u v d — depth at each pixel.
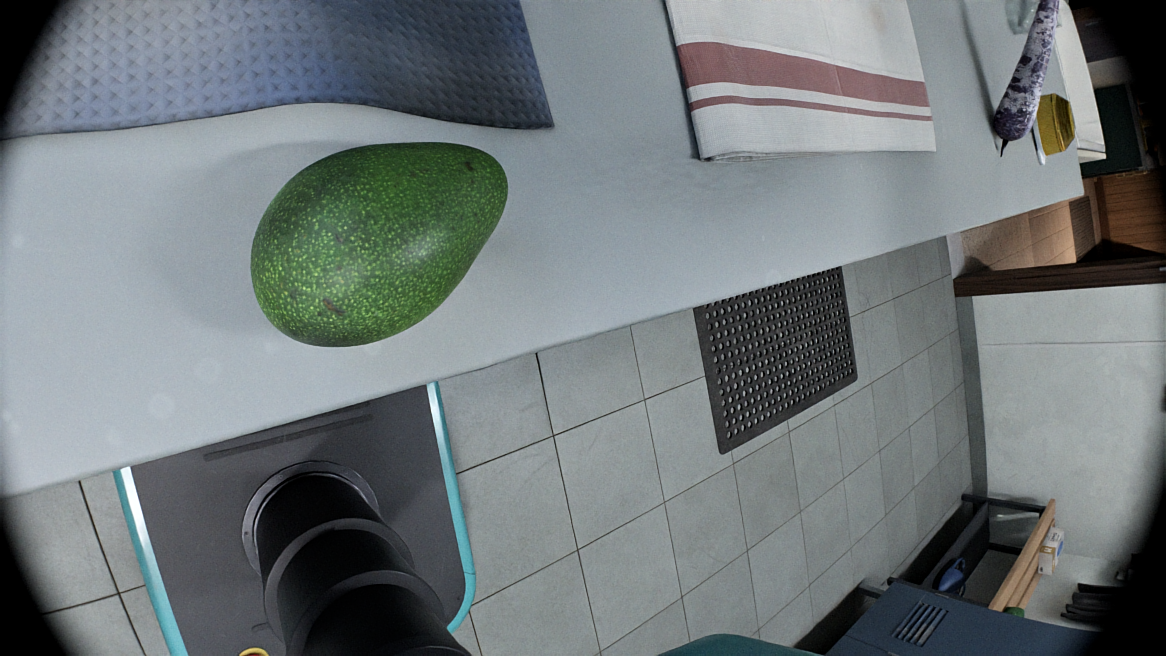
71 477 0.138
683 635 1.491
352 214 0.138
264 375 0.172
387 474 0.824
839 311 1.992
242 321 0.169
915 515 2.347
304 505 0.620
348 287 0.138
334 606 0.421
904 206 0.434
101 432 0.144
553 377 1.282
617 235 0.258
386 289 0.143
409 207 0.145
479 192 0.164
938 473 2.503
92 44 0.141
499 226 0.222
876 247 0.401
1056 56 0.937
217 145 0.165
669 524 1.474
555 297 0.236
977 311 2.610
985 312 2.578
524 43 0.228
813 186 0.355
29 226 0.134
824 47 0.365
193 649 0.655
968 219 0.524
